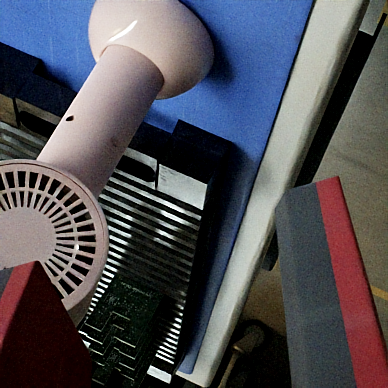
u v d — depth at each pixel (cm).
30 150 62.9
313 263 9.4
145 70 46.4
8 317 10.5
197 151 55.4
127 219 66.3
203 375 100.5
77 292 39.9
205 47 47.2
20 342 10.5
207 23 47.0
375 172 211.0
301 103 49.6
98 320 72.4
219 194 61.1
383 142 199.8
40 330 11.2
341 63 46.0
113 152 44.7
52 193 43.1
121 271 75.1
